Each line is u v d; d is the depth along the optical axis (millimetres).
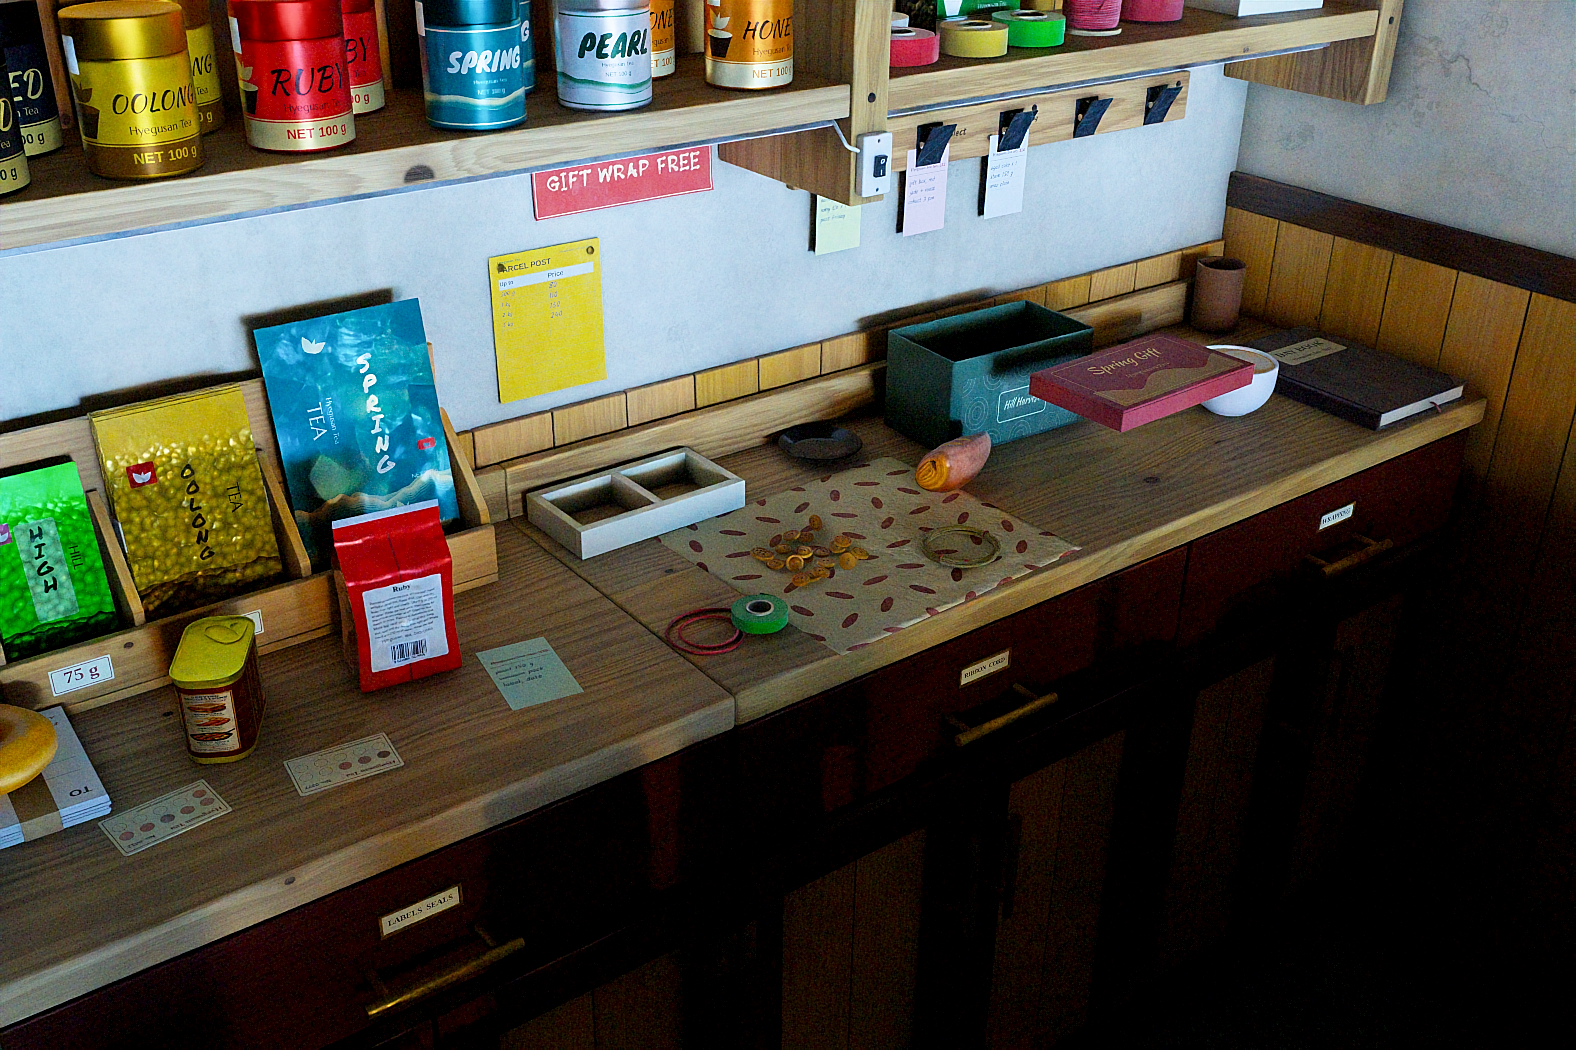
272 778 1252
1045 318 1942
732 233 1748
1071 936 1906
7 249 1109
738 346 1816
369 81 1323
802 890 1546
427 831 1213
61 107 1270
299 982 1195
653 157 1643
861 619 1489
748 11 1410
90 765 1235
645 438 1739
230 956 1147
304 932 1180
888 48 1488
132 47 1094
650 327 1729
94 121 1117
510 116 1291
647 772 1339
